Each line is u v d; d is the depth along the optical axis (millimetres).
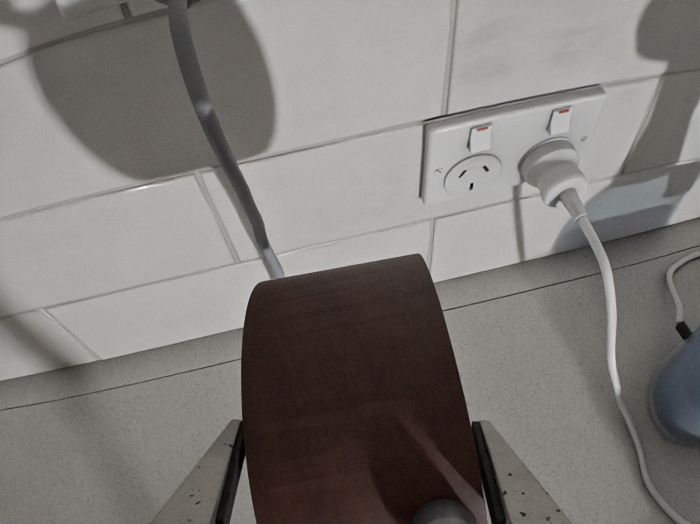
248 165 330
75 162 298
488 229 448
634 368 446
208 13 245
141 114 283
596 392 439
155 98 277
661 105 364
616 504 389
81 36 240
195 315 460
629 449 410
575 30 296
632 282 488
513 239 470
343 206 382
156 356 490
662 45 316
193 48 164
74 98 265
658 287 483
